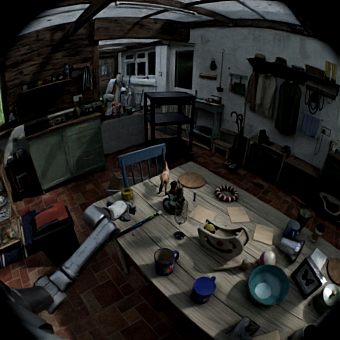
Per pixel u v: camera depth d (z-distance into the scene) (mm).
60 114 2385
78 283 1321
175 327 976
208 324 538
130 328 1048
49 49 1763
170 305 863
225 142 3598
